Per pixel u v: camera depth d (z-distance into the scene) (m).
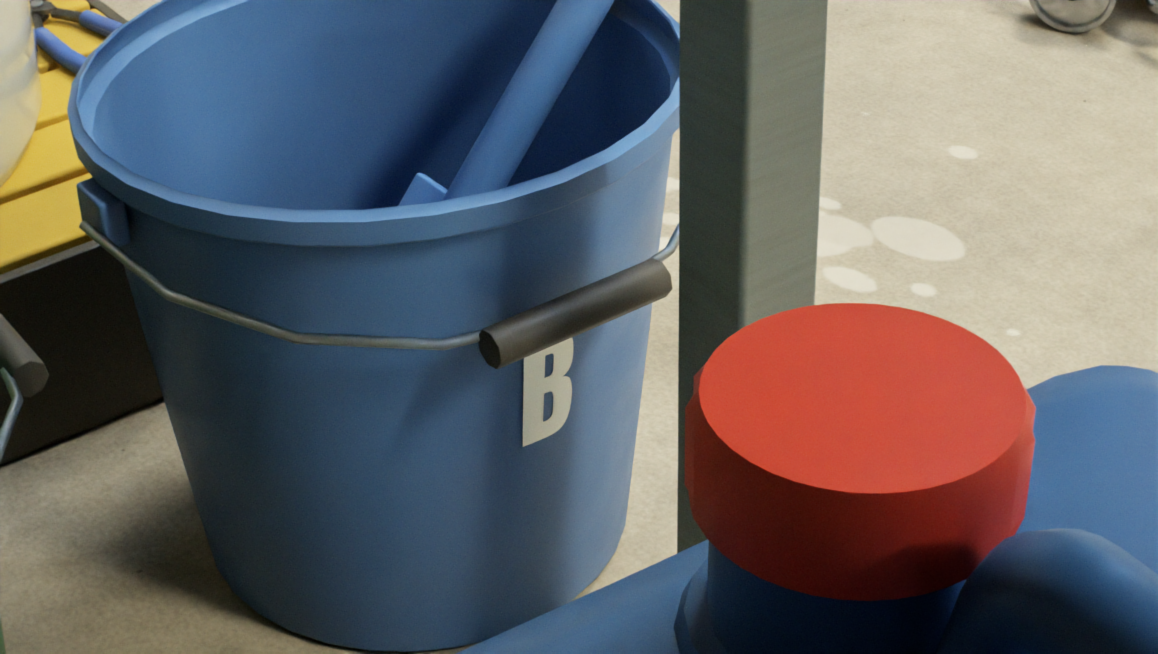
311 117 1.049
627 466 0.992
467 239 0.808
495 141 0.961
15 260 1.054
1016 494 0.307
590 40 0.964
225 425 0.890
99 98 0.913
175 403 0.919
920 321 0.328
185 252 0.827
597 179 0.821
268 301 0.823
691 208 0.757
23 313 1.054
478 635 0.960
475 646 0.347
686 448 0.318
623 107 0.989
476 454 0.884
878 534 0.292
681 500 0.841
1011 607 0.279
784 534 0.297
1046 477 0.373
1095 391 0.397
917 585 0.299
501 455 0.890
